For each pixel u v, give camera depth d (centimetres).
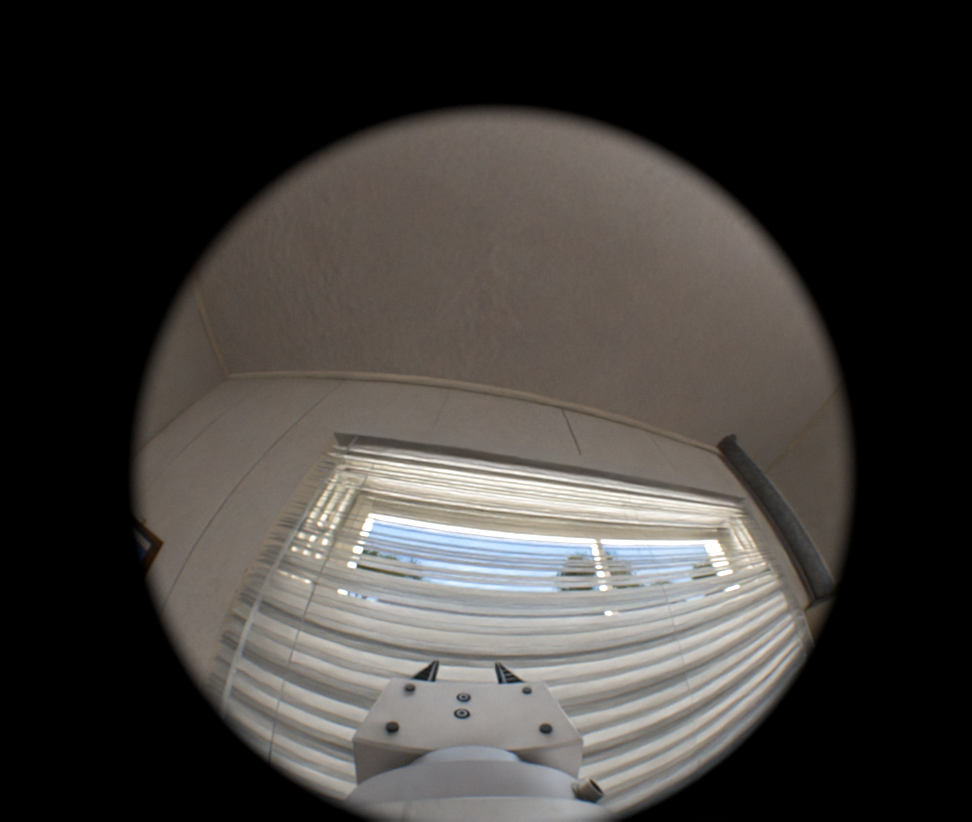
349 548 34.6
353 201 27.6
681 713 13.4
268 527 26.4
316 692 12.0
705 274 34.6
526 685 10.2
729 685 14.4
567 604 24.2
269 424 43.1
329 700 12.5
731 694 13.3
